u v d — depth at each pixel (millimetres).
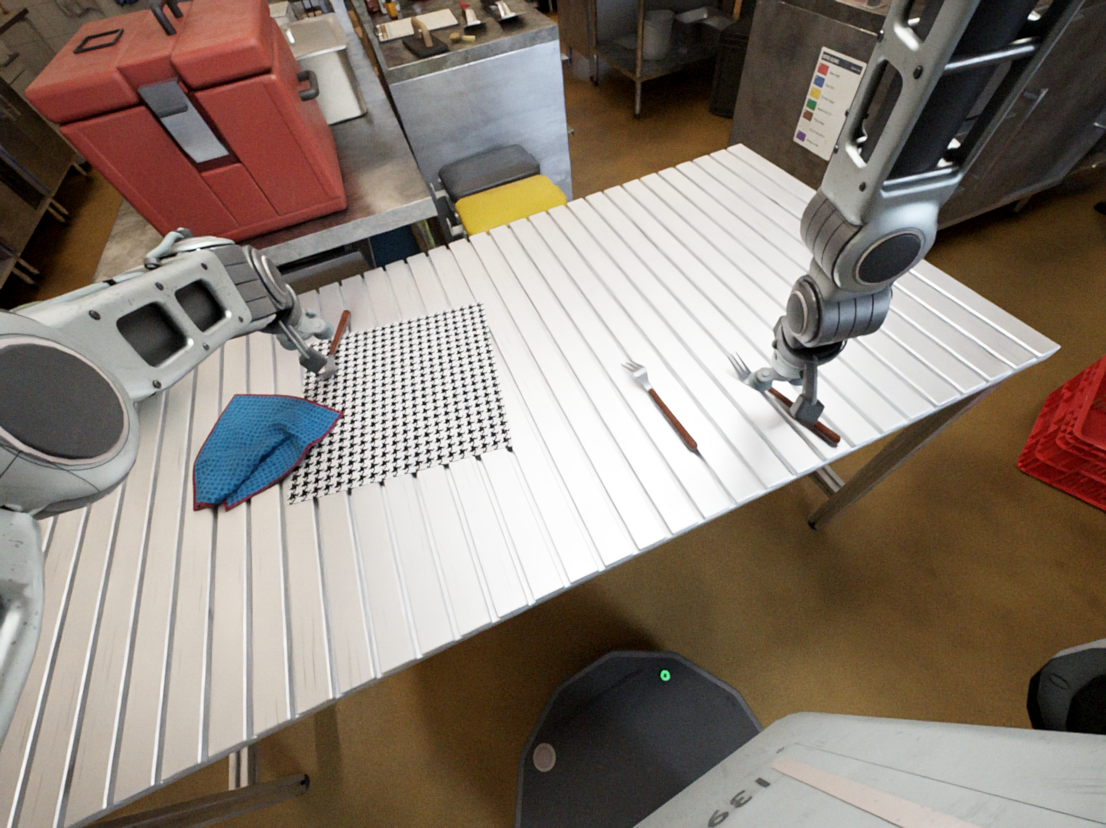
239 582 563
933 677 1097
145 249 892
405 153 1015
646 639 1208
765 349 688
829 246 331
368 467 640
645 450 610
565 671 1185
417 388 716
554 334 754
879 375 640
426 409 690
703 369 694
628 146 2755
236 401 739
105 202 3062
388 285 898
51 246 2789
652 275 832
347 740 1148
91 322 234
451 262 900
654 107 3021
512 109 1627
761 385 575
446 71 1465
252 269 409
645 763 860
